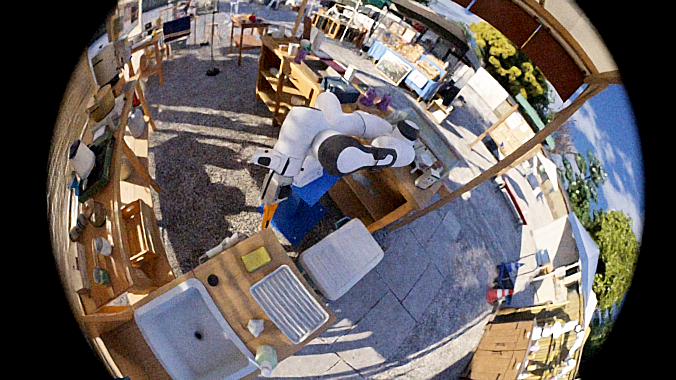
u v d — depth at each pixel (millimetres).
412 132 626
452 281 1750
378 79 3708
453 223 2225
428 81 3451
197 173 1213
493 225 2844
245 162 1463
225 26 2869
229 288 472
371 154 427
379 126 676
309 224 1436
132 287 268
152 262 610
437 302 1537
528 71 8620
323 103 591
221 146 1419
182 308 411
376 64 4401
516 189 5336
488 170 833
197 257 962
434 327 1376
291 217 1402
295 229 1369
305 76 996
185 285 393
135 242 581
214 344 401
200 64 1812
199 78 1678
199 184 1200
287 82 1538
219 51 2151
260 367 276
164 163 1081
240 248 555
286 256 613
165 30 685
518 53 8423
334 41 4369
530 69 8262
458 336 1398
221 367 348
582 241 1647
